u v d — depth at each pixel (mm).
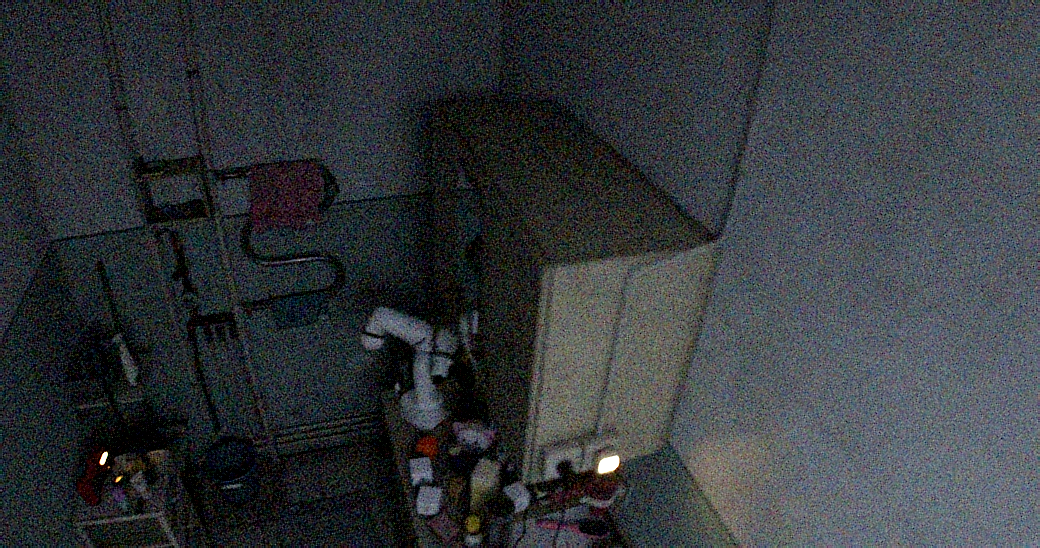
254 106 2144
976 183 672
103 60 1858
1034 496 620
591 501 1730
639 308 1227
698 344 1343
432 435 2085
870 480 896
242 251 2435
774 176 1041
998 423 671
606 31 1530
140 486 1931
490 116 1738
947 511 752
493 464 1813
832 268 939
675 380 1395
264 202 2254
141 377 2223
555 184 1383
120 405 2614
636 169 1487
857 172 861
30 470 1655
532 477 1420
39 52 1756
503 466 1996
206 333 2474
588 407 1343
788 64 959
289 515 2787
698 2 1156
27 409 1716
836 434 965
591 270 1133
